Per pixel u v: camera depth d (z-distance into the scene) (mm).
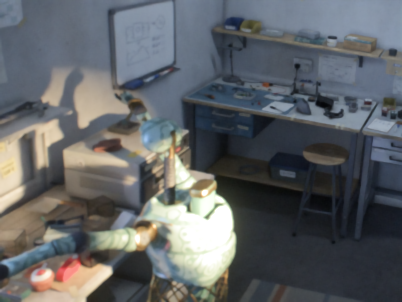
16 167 2393
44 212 2341
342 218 3753
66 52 2562
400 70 3741
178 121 3693
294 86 3995
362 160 4158
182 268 2032
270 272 3365
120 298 2426
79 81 2680
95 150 2471
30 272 2042
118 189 2473
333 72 4065
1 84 2243
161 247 2030
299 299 3161
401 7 3821
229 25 3913
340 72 4053
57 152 2620
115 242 1847
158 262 2060
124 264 2550
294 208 4102
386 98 3994
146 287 2516
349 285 3335
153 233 1998
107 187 2480
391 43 3914
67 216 2399
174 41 3437
